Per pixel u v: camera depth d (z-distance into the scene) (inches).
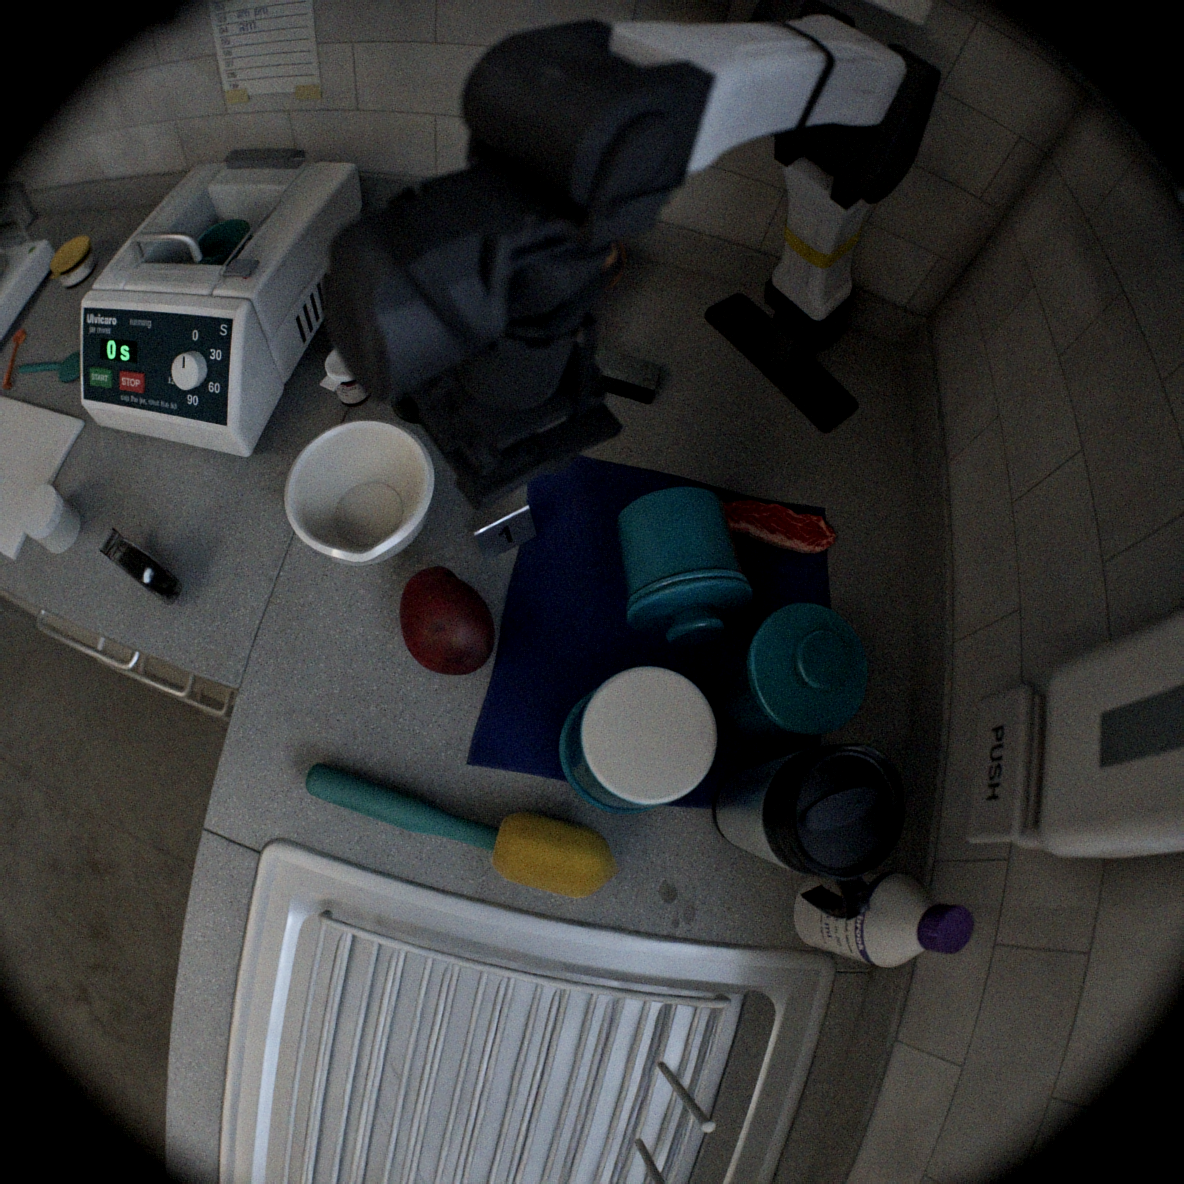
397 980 16.19
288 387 23.76
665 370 26.32
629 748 16.42
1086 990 9.55
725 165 22.82
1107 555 13.68
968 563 21.19
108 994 40.00
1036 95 14.17
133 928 43.39
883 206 22.30
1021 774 11.21
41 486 18.52
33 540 19.84
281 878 17.63
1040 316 17.80
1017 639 17.33
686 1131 15.32
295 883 17.66
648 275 28.32
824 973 18.69
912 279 25.42
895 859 20.25
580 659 21.60
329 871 17.96
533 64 6.62
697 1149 16.07
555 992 17.85
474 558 22.34
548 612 21.99
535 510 23.20
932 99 10.17
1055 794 10.08
